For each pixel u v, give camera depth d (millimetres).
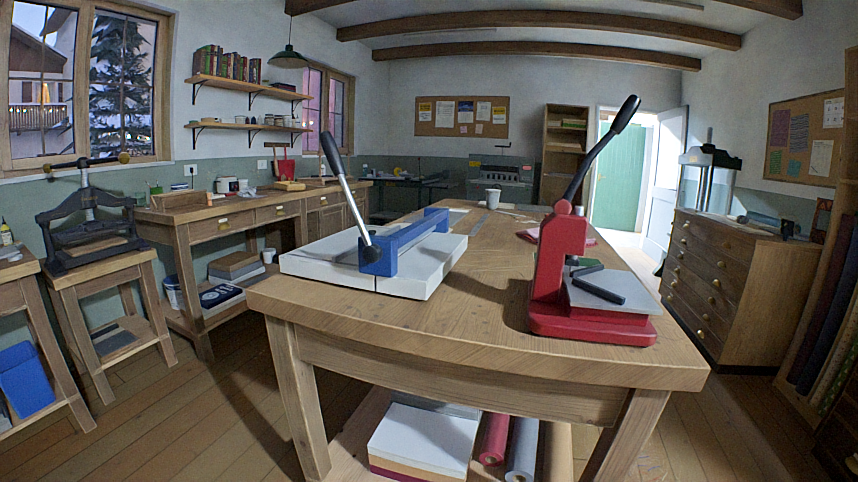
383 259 601
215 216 1597
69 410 939
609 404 484
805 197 1457
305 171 3350
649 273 3326
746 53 2008
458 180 5008
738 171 2359
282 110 2854
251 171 2613
